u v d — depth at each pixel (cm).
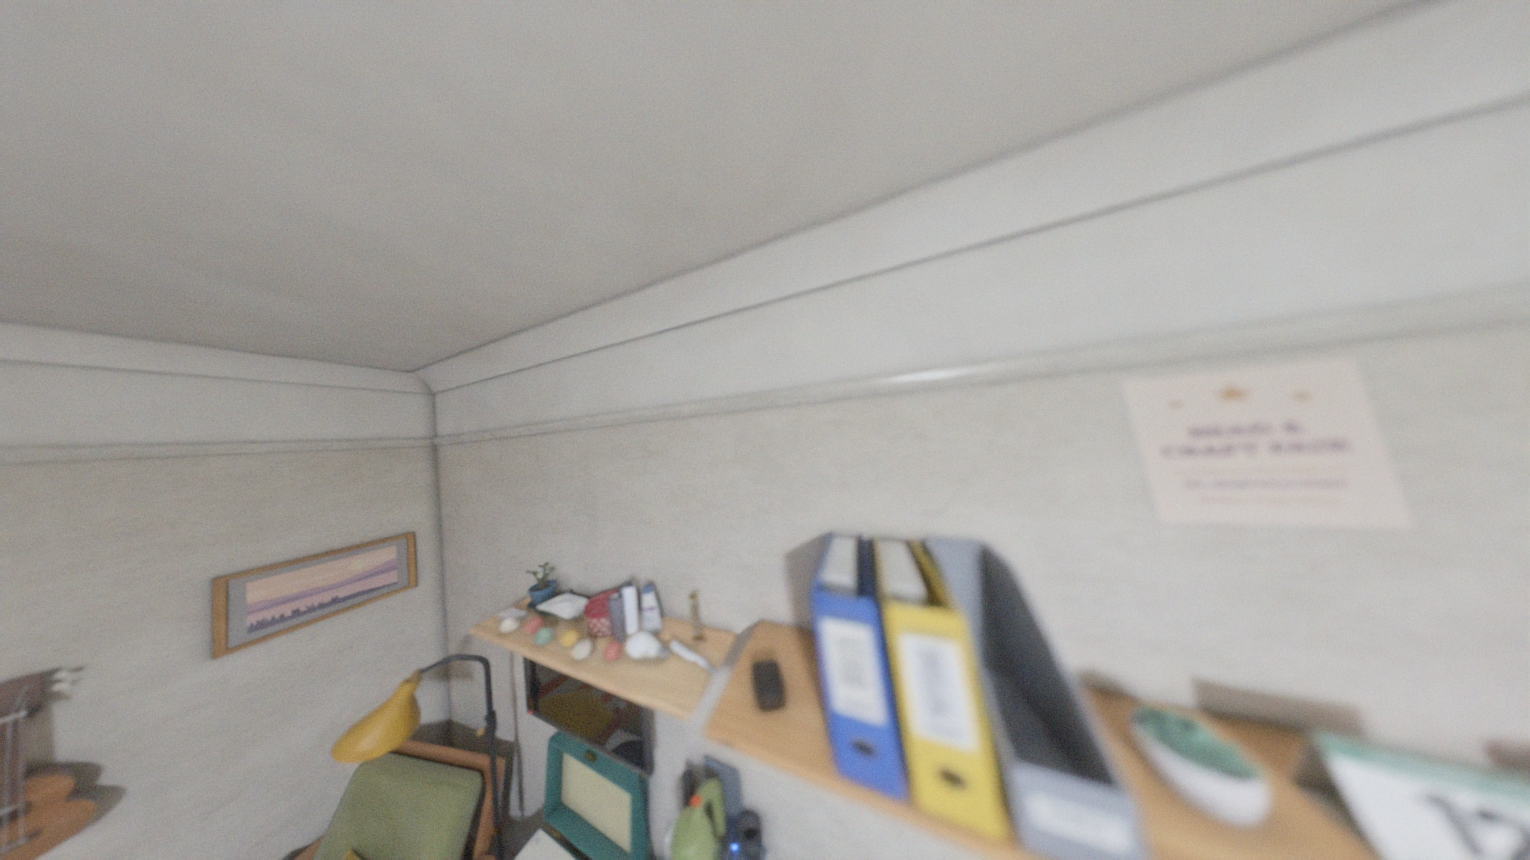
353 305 69.6
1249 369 39.3
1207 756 30.7
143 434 80.5
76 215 41.2
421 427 132.0
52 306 61.5
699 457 75.5
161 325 72.3
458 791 86.8
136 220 42.7
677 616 77.6
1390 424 35.0
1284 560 38.0
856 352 60.0
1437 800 26.0
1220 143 38.8
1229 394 40.0
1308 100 35.1
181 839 77.4
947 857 52.4
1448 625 33.3
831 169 42.7
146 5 23.4
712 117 34.6
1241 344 38.9
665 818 78.2
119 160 34.5
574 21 26.0
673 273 66.1
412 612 121.0
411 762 95.6
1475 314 32.2
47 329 68.8
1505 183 32.3
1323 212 37.2
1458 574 33.1
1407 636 34.3
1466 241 33.2
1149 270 43.3
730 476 71.7
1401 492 34.6
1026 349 49.0
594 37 27.1
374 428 119.1
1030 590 48.3
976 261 52.0
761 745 40.3
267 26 25.0
